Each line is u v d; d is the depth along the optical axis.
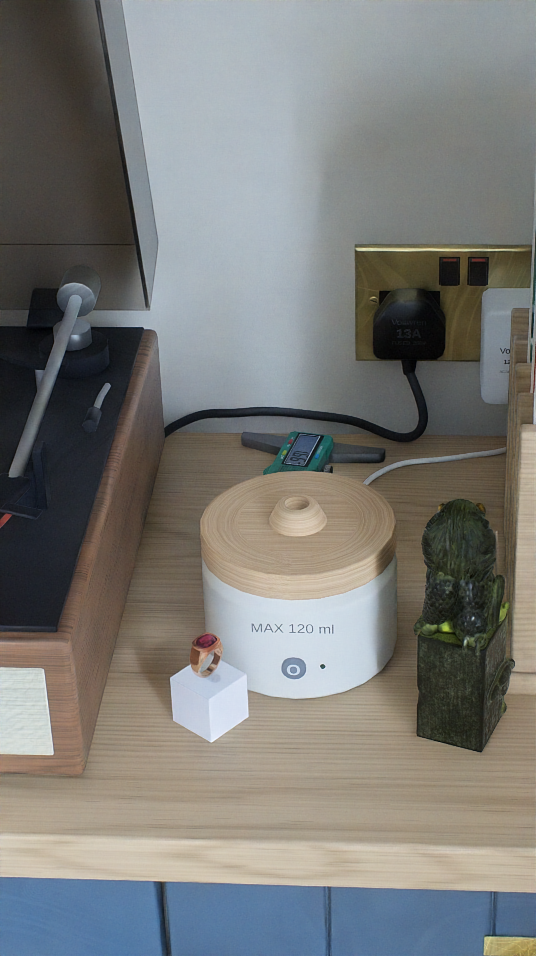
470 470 1.287
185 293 1.314
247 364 1.339
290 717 1.069
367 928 1.035
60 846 0.994
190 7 1.208
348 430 1.360
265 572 1.039
